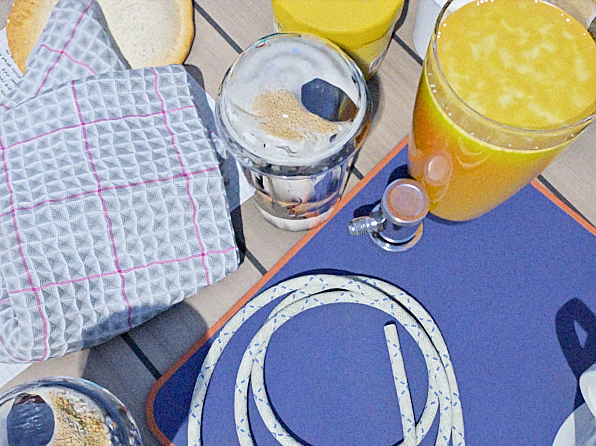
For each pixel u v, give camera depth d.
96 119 0.461
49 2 0.511
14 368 0.452
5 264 0.422
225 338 0.450
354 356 0.456
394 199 0.428
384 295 0.454
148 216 0.443
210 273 0.455
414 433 0.431
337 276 0.457
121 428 0.335
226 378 0.450
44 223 0.429
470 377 0.454
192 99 0.481
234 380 0.450
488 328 0.464
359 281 0.463
